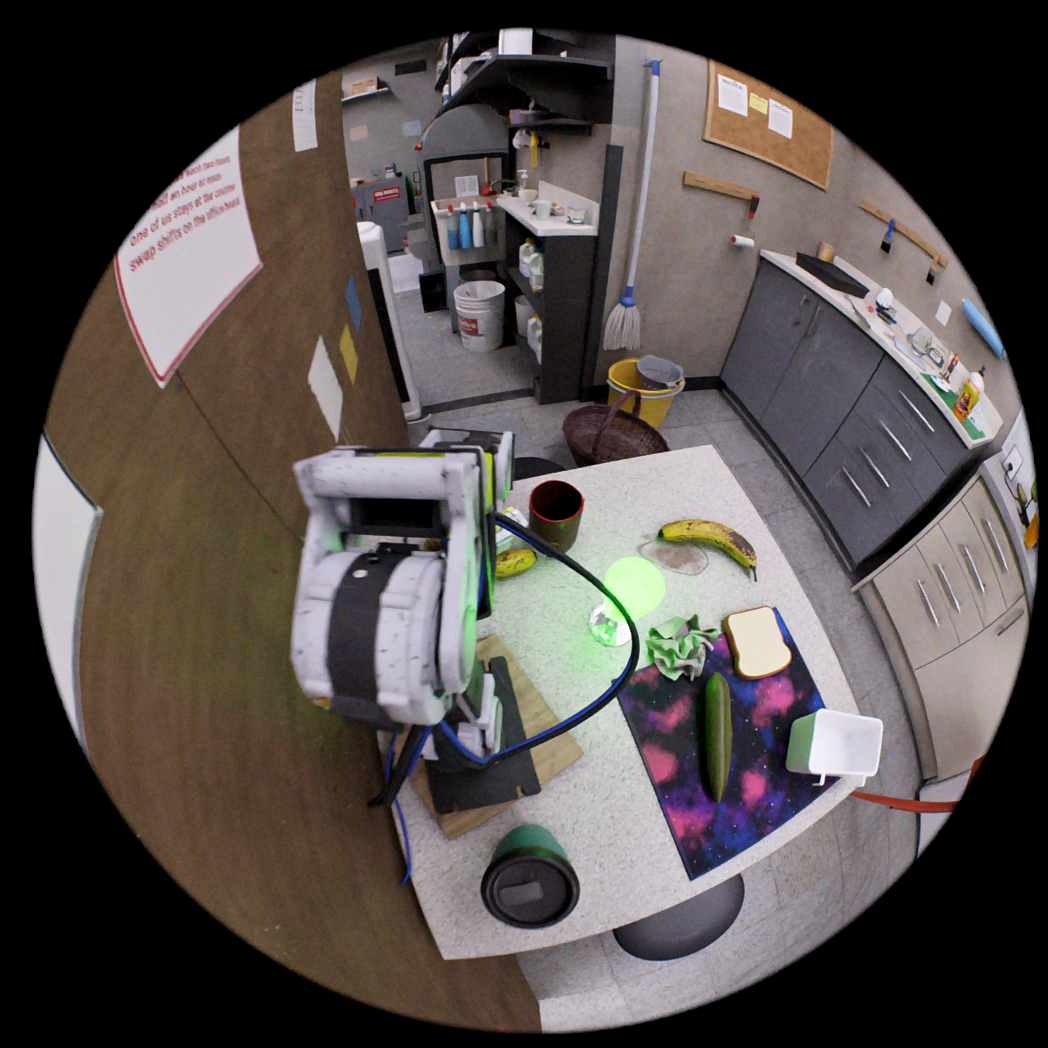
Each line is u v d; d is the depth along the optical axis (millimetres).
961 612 752
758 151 844
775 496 1620
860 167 708
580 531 613
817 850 784
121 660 119
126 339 131
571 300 1444
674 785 403
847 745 403
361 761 418
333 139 562
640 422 1542
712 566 581
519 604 544
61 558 80
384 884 315
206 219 188
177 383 205
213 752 175
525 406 1896
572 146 1098
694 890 321
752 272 1413
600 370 1777
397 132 2495
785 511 1574
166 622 172
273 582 339
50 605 63
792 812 363
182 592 197
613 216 1126
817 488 1467
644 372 1735
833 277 1062
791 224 1173
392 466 152
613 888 333
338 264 735
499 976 446
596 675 489
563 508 591
